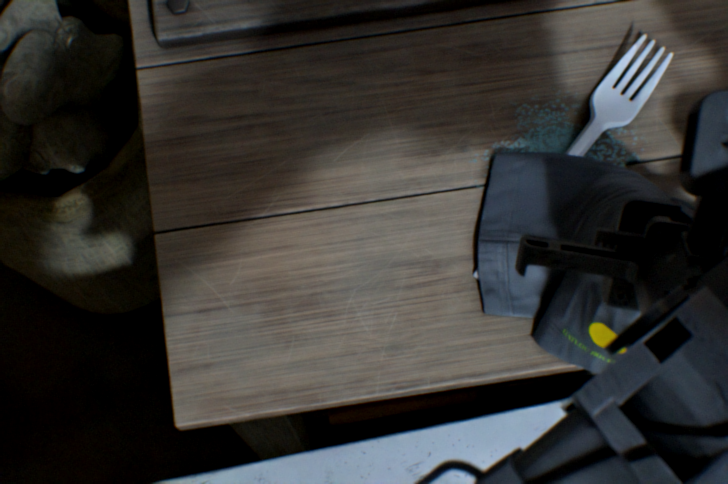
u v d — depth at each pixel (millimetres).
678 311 452
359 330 882
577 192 887
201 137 919
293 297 888
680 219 678
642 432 459
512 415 920
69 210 1226
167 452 1652
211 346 879
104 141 1249
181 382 873
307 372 874
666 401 448
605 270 622
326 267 894
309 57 935
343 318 884
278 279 892
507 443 915
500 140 918
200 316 885
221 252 897
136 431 1659
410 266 894
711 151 556
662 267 587
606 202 814
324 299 888
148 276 1546
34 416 1664
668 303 474
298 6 922
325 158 915
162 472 1645
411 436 916
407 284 890
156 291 1619
